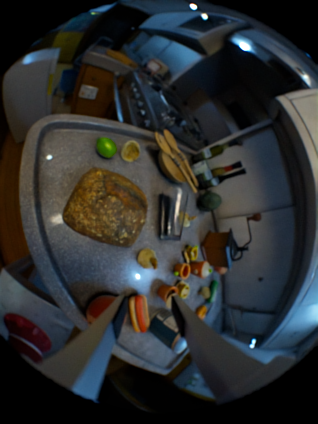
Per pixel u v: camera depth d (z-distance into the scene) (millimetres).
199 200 509
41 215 111
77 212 121
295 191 282
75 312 87
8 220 278
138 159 307
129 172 275
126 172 268
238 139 452
